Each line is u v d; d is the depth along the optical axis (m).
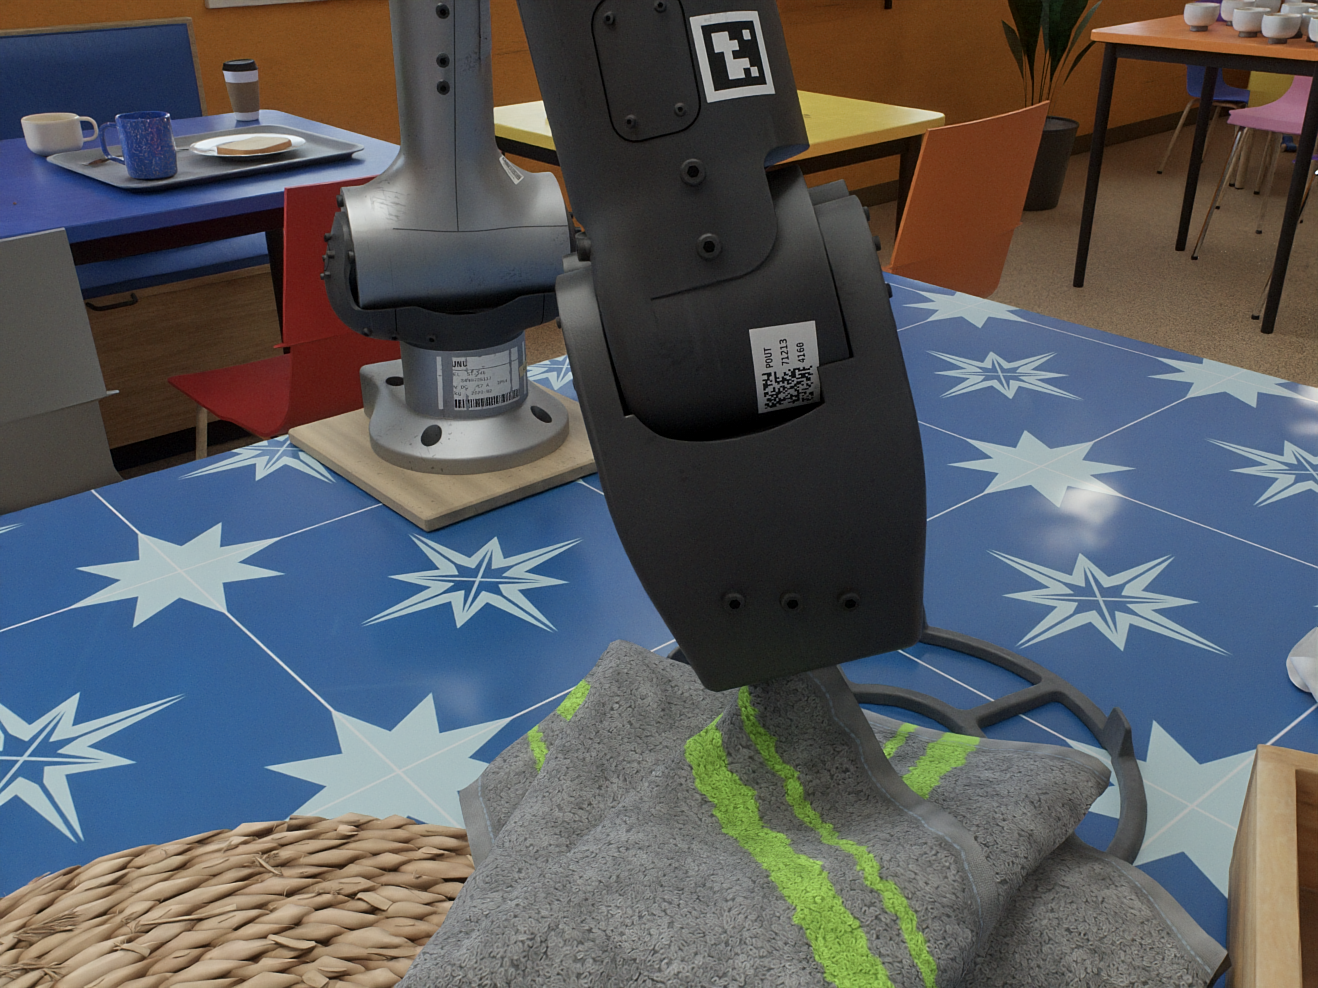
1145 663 0.515
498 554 0.600
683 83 0.311
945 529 0.619
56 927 0.385
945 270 2.208
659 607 0.340
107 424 2.765
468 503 0.629
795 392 0.330
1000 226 2.272
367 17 3.383
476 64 0.597
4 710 0.494
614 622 0.546
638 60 0.311
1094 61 5.599
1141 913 0.366
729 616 0.341
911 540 0.332
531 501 0.649
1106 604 0.556
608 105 0.315
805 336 0.319
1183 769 0.456
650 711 0.430
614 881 0.340
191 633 0.541
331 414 1.901
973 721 0.473
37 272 1.492
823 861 0.340
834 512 0.330
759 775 0.378
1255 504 0.640
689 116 0.312
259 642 0.534
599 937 0.325
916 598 0.341
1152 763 0.459
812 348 0.321
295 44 3.282
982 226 2.221
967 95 5.109
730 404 0.331
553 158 2.492
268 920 0.388
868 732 0.378
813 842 0.355
